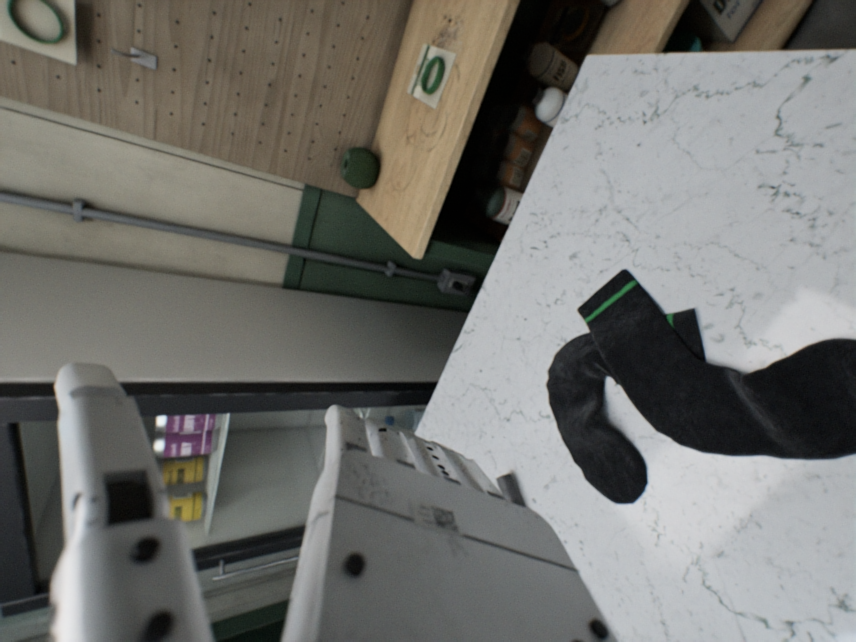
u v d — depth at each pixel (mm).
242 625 2176
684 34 951
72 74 721
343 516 88
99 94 751
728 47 1017
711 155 412
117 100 767
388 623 70
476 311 721
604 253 509
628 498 448
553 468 548
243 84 839
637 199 477
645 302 449
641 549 439
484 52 645
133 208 902
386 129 959
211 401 679
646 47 800
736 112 396
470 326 732
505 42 1063
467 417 717
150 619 57
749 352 371
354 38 880
